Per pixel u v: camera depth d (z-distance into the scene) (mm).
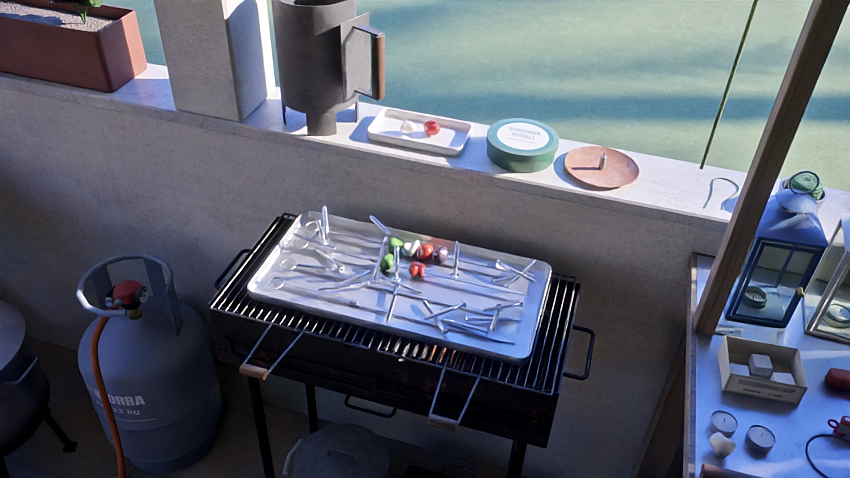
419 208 1481
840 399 1078
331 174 1495
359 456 1684
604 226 1375
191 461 1901
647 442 1577
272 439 1979
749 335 1176
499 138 1396
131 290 1622
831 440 1019
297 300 1298
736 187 1373
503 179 1374
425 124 1461
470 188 1413
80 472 1876
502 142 1384
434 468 1928
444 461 1946
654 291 1432
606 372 1604
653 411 1634
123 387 1626
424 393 1262
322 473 1647
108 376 1625
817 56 870
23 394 1713
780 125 933
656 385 1583
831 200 1351
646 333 1503
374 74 1345
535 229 1427
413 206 1482
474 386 1160
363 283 1331
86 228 1836
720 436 978
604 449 1762
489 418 1251
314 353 1290
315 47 1339
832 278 1111
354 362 1272
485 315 1287
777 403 1068
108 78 1541
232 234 1691
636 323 1495
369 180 1475
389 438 1996
